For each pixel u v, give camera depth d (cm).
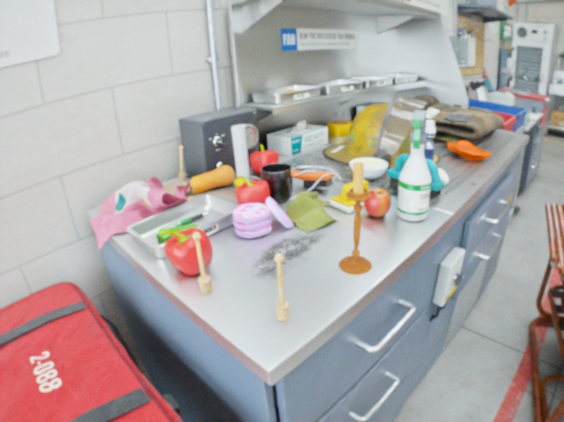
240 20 108.6
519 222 253.2
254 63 118.4
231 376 57.2
